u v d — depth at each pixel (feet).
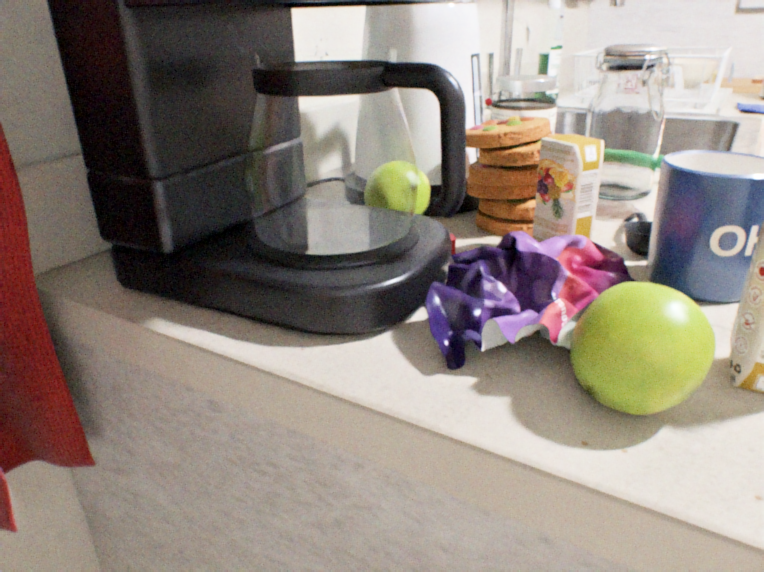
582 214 1.603
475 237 1.865
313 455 1.202
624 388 0.939
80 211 1.718
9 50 1.533
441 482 1.032
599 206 2.131
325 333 1.264
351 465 1.149
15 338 1.484
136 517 1.781
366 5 1.507
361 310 1.244
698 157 1.502
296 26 2.432
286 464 1.264
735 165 1.478
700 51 5.762
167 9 1.259
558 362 1.184
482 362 1.190
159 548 1.774
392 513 1.136
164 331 1.339
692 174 1.320
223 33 1.414
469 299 1.260
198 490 1.514
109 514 1.884
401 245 1.414
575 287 1.292
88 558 2.066
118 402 1.572
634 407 0.956
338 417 1.115
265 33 1.546
